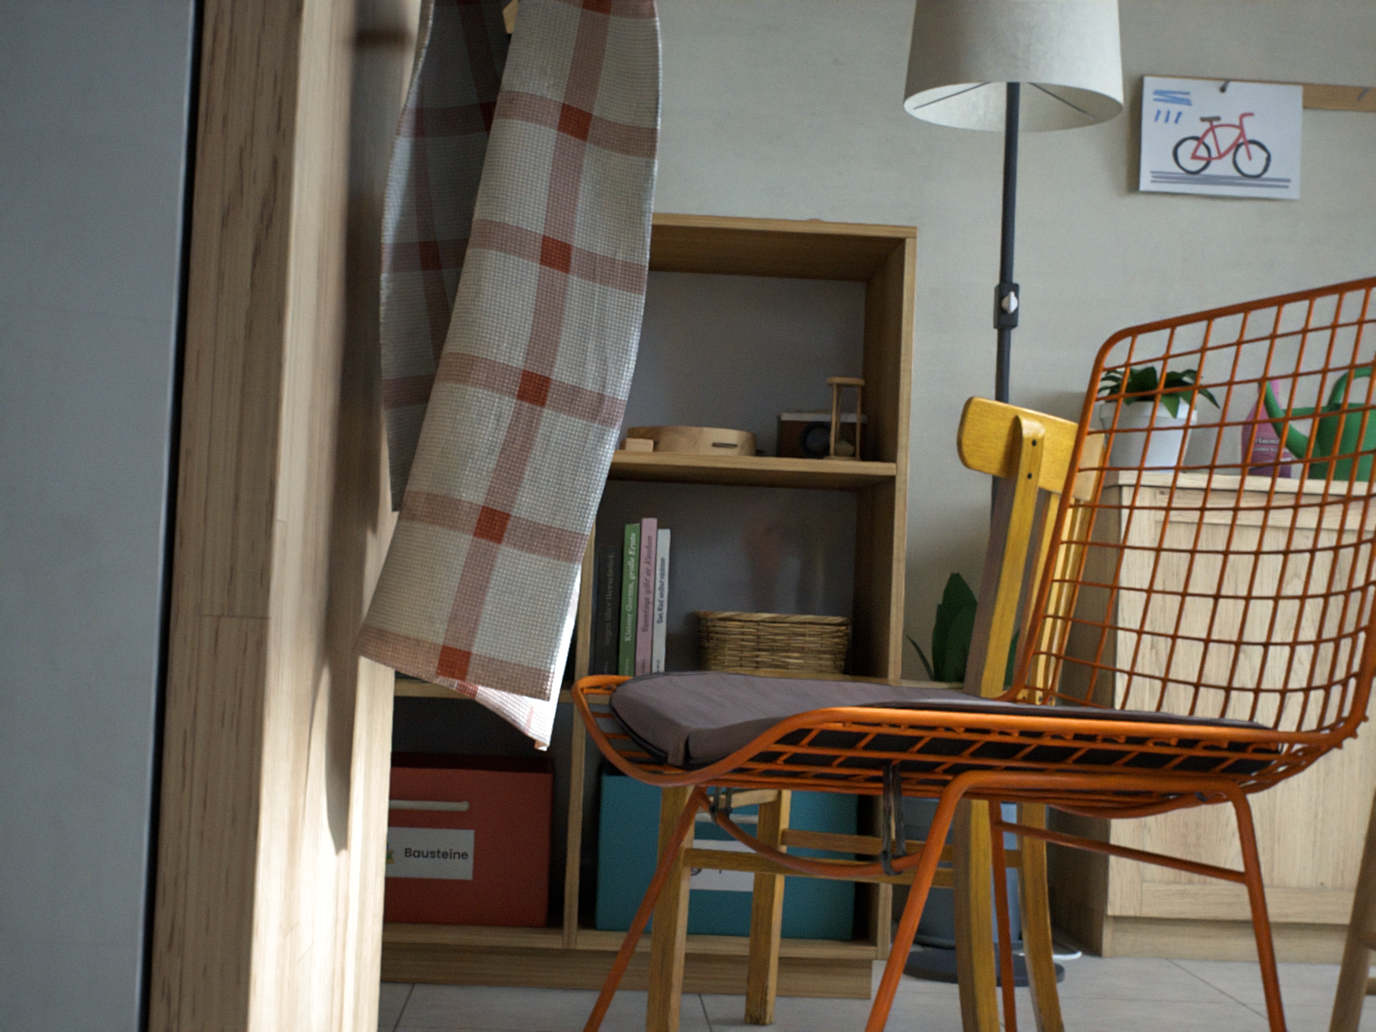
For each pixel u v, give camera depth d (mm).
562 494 777
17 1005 636
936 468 4064
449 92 840
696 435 3265
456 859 3166
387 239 791
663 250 3376
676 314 3583
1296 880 3662
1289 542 1545
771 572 3573
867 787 1389
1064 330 4086
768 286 3593
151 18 650
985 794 1417
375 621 782
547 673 767
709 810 1556
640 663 3220
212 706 643
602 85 807
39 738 640
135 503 644
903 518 3152
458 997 3023
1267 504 1580
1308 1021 3123
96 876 639
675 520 3569
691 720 1439
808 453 3274
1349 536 3691
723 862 2610
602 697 3120
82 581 642
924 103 3608
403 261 808
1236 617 3676
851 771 1309
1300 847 3665
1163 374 1706
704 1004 3054
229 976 640
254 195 650
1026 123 3661
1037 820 2756
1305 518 3681
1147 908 3640
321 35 691
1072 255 4093
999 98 3666
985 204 4089
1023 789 1389
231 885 641
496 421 778
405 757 3487
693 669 3560
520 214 792
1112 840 3642
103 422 645
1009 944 1669
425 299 819
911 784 1361
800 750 1261
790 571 3574
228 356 647
